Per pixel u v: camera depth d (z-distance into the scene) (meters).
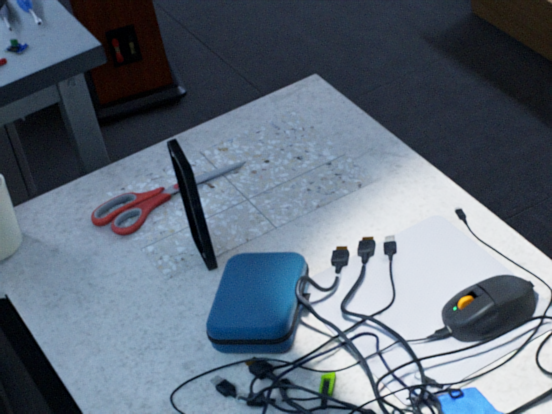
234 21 3.677
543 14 3.179
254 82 3.412
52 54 1.909
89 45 1.910
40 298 1.677
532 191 2.875
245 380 1.501
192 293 1.634
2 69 1.901
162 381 1.522
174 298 1.633
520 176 2.923
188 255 1.692
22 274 1.722
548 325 1.480
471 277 1.565
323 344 1.512
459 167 2.987
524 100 3.146
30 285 1.701
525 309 1.485
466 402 1.416
